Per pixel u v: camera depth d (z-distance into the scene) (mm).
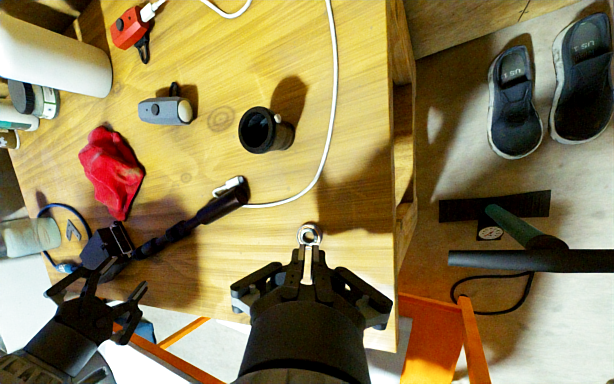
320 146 293
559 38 694
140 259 514
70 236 695
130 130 461
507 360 951
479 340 711
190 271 468
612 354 804
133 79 425
